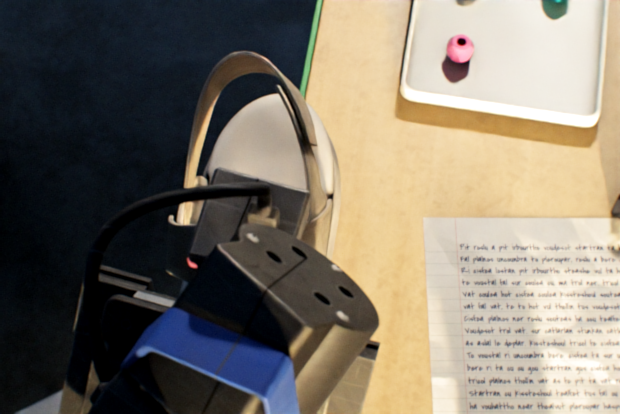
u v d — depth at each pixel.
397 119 0.862
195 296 0.436
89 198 1.786
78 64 1.879
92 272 0.507
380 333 0.797
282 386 0.423
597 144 0.858
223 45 1.900
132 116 1.844
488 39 0.887
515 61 0.880
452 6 0.898
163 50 1.893
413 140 0.856
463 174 0.846
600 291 0.812
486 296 0.809
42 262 1.743
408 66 0.872
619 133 0.862
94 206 1.781
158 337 0.429
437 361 0.789
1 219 1.769
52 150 1.817
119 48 1.893
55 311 1.713
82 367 0.591
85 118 1.841
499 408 0.777
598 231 0.830
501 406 0.778
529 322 0.802
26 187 1.791
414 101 0.869
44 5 1.922
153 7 1.925
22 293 1.723
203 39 1.903
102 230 0.508
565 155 0.854
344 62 0.881
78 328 0.582
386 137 0.856
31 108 1.846
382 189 0.839
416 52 0.881
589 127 0.863
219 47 1.898
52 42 1.895
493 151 0.854
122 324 0.561
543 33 0.890
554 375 0.787
